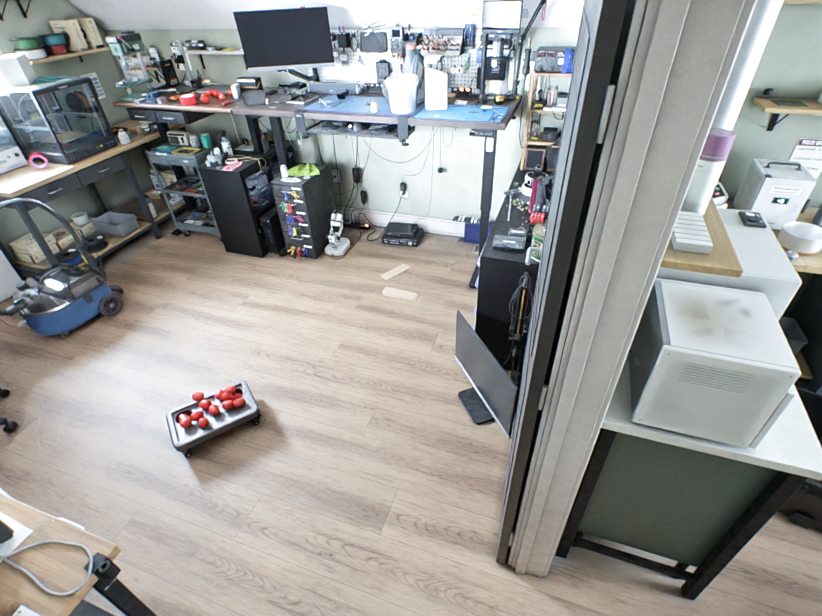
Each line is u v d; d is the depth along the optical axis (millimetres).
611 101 717
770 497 1245
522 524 1579
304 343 2929
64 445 2366
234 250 3884
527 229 2461
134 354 2912
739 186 2324
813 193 2232
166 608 1737
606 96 715
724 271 921
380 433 2343
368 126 3036
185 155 3546
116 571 1090
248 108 3115
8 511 1195
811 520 1837
